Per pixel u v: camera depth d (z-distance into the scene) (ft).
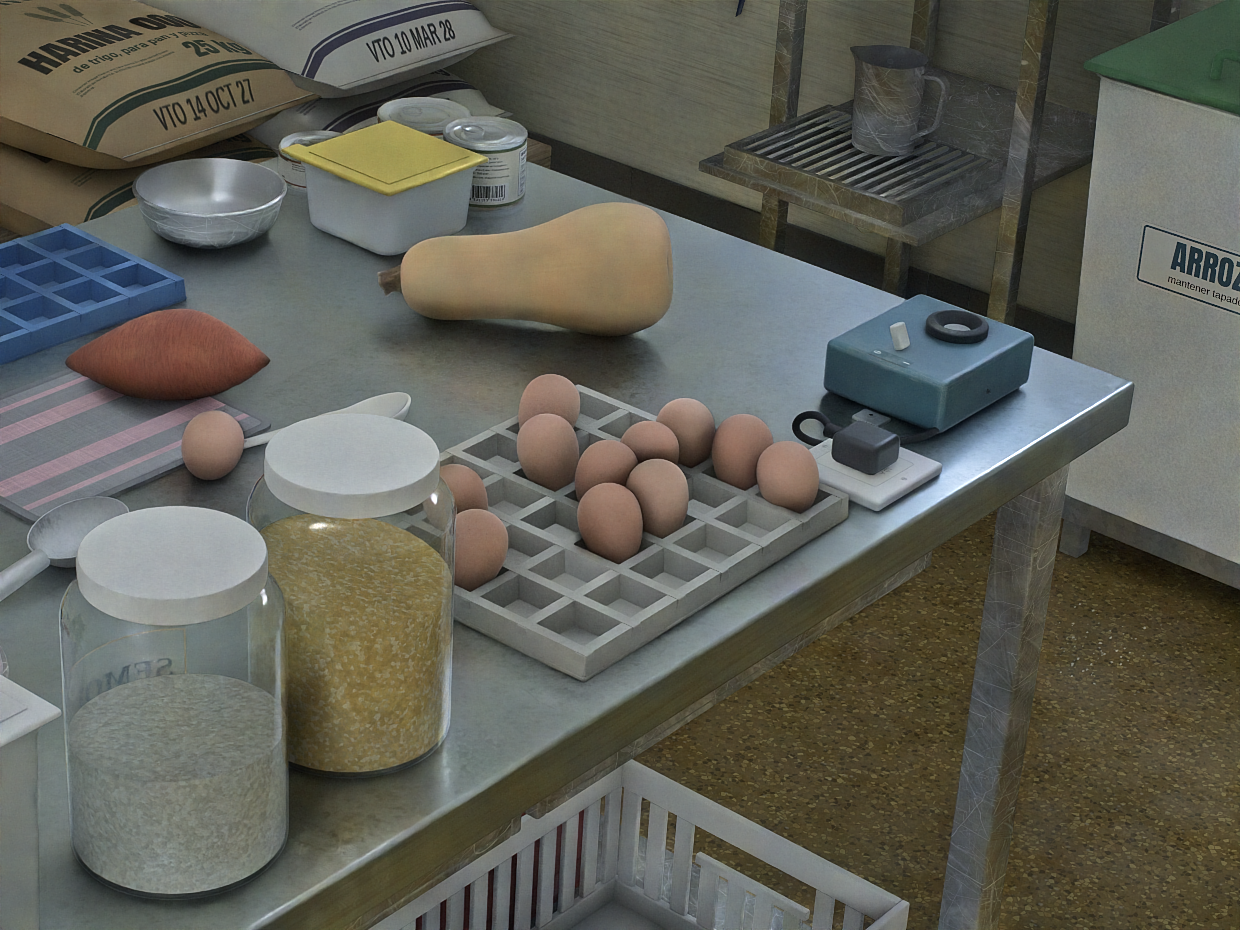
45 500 5.800
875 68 11.586
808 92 13.900
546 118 15.198
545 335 6.735
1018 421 6.447
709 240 7.353
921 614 11.226
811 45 13.783
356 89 13.969
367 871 4.736
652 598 5.512
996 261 11.813
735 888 7.631
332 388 6.395
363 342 6.636
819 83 13.833
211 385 6.156
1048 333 13.395
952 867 7.360
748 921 8.003
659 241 6.566
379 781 4.937
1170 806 10.052
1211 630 11.244
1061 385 6.644
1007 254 11.761
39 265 6.796
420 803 4.882
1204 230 10.597
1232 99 10.314
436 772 4.974
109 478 5.906
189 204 7.288
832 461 6.134
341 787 4.913
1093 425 6.570
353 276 6.996
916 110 11.728
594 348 6.682
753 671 6.308
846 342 6.443
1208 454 10.983
